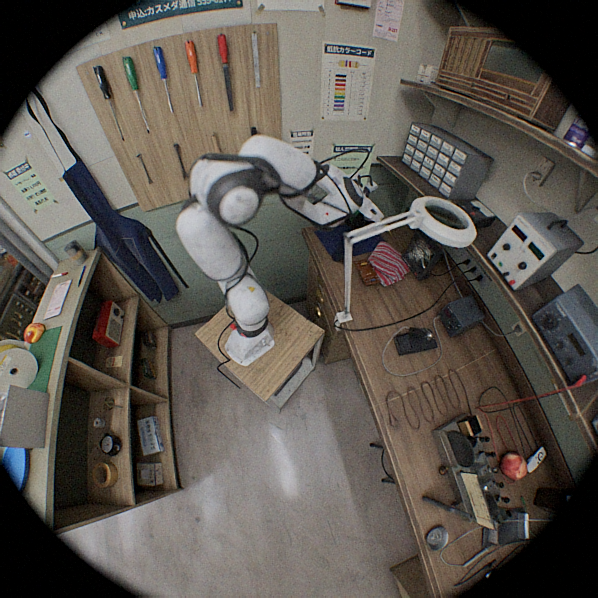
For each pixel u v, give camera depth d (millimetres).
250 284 616
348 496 1010
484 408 600
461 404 619
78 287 715
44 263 756
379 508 954
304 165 430
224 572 733
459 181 596
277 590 685
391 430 595
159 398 1150
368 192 745
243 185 338
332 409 1315
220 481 1054
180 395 1345
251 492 1027
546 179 407
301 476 1087
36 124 377
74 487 537
